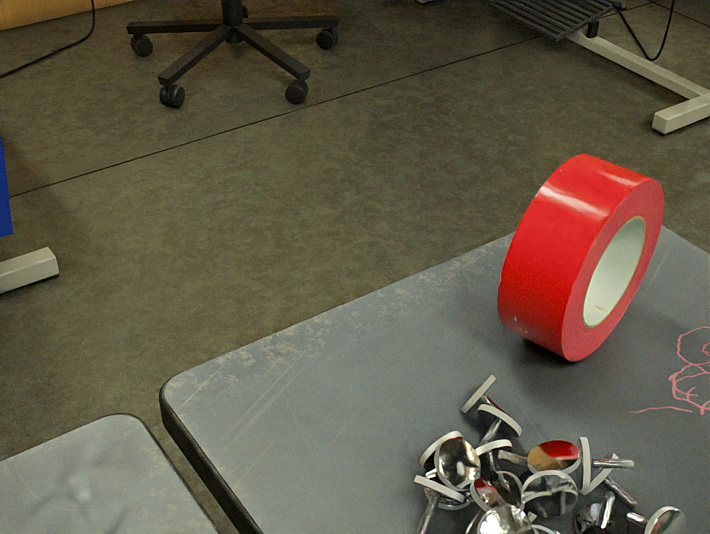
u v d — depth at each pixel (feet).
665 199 7.137
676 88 8.320
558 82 8.632
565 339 1.989
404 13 9.817
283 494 1.846
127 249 6.550
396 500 1.839
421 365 2.137
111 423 1.986
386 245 6.628
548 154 7.630
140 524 1.786
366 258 6.507
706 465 1.919
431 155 7.592
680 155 7.646
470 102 8.306
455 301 2.316
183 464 5.055
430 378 2.105
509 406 2.040
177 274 6.339
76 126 7.878
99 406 5.379
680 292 2.356
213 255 6.509
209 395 2.054
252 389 2.070
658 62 8.989
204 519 1.797
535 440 1.965
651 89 8.549
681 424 2.006
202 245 6.598
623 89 8.541
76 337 5.833
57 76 8.587
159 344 5.794
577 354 2.094
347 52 9.066
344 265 6.442
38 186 7.157
